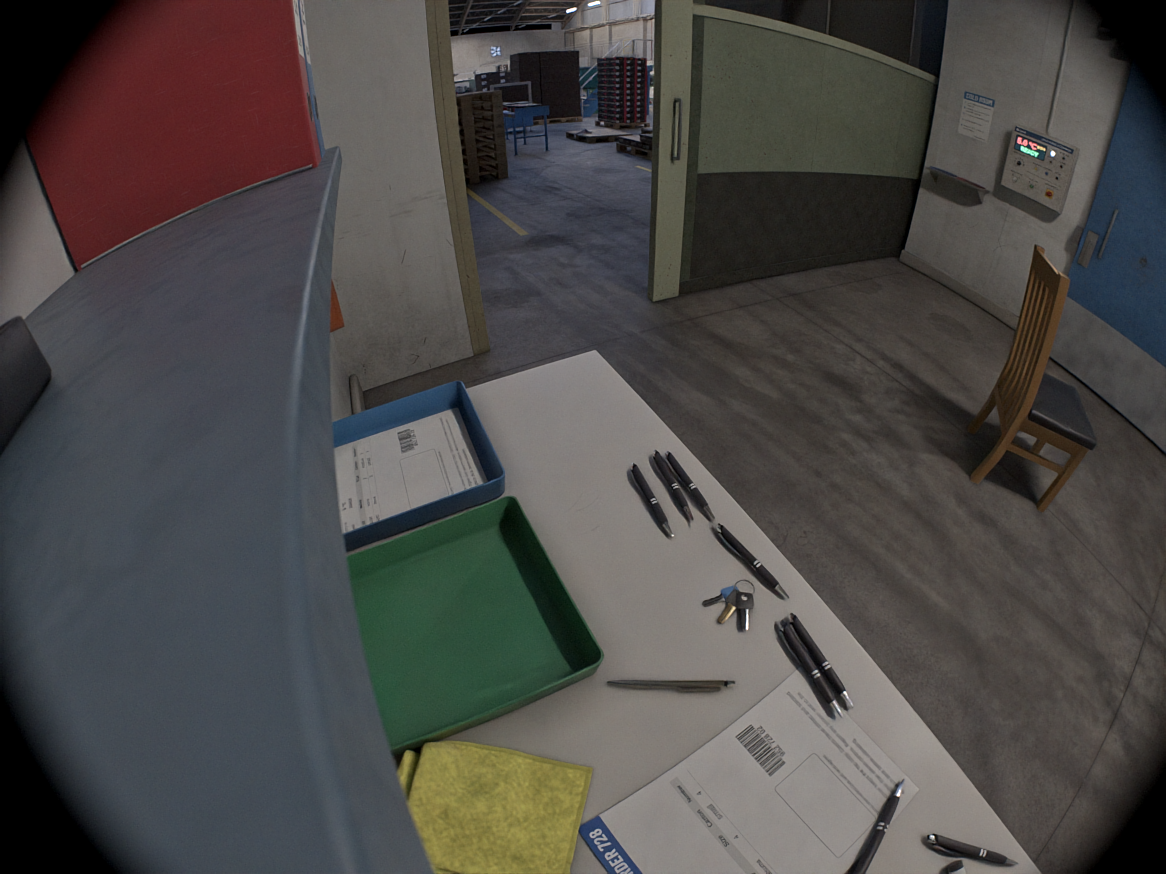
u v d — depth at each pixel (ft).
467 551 1.961
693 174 8.428
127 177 0.820
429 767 1.195
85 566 0.164
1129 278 6.137
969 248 10.517
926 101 9.557
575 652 1.634
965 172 9.583
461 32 102.453
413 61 4.998
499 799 1.172
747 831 1.128
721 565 1.909
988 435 6.840
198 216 0.939
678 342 8.817
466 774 1.243
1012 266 9.443
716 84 7.334
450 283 7.517
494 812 1.127
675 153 7.933
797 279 11.177
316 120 1.302
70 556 0.167
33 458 0.230
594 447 2.435
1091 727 2.992
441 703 1.470
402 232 6.588
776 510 5.875
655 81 6.982
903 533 5.481
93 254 0.870
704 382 7.886
